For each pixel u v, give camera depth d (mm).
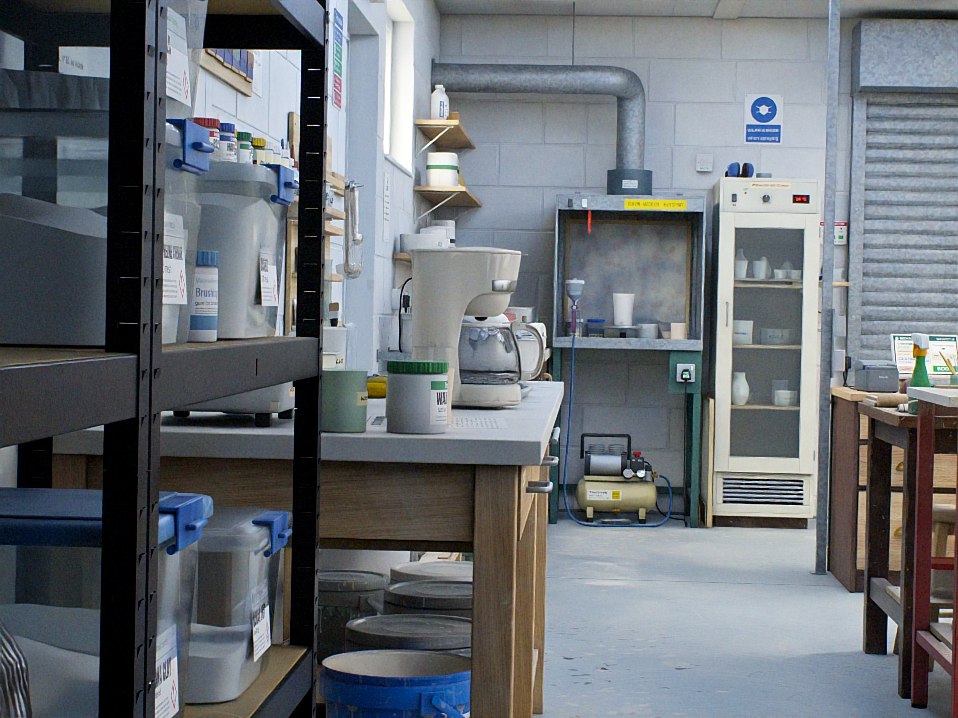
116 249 1655
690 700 5358
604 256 10151
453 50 10335
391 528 2844
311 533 2734
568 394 10335
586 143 10306
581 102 10303
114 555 1660
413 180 9014
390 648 3631
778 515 9726
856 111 10140
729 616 6869
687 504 10252
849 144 10226
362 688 3270
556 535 9244
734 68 10253
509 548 2820
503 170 10331
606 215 10288
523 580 3971
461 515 2838
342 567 5316
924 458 5304
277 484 2853
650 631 6507
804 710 5257
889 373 7576
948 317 10159
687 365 9634
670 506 9776
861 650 6227
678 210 9645
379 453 2808
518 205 10331
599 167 10301
